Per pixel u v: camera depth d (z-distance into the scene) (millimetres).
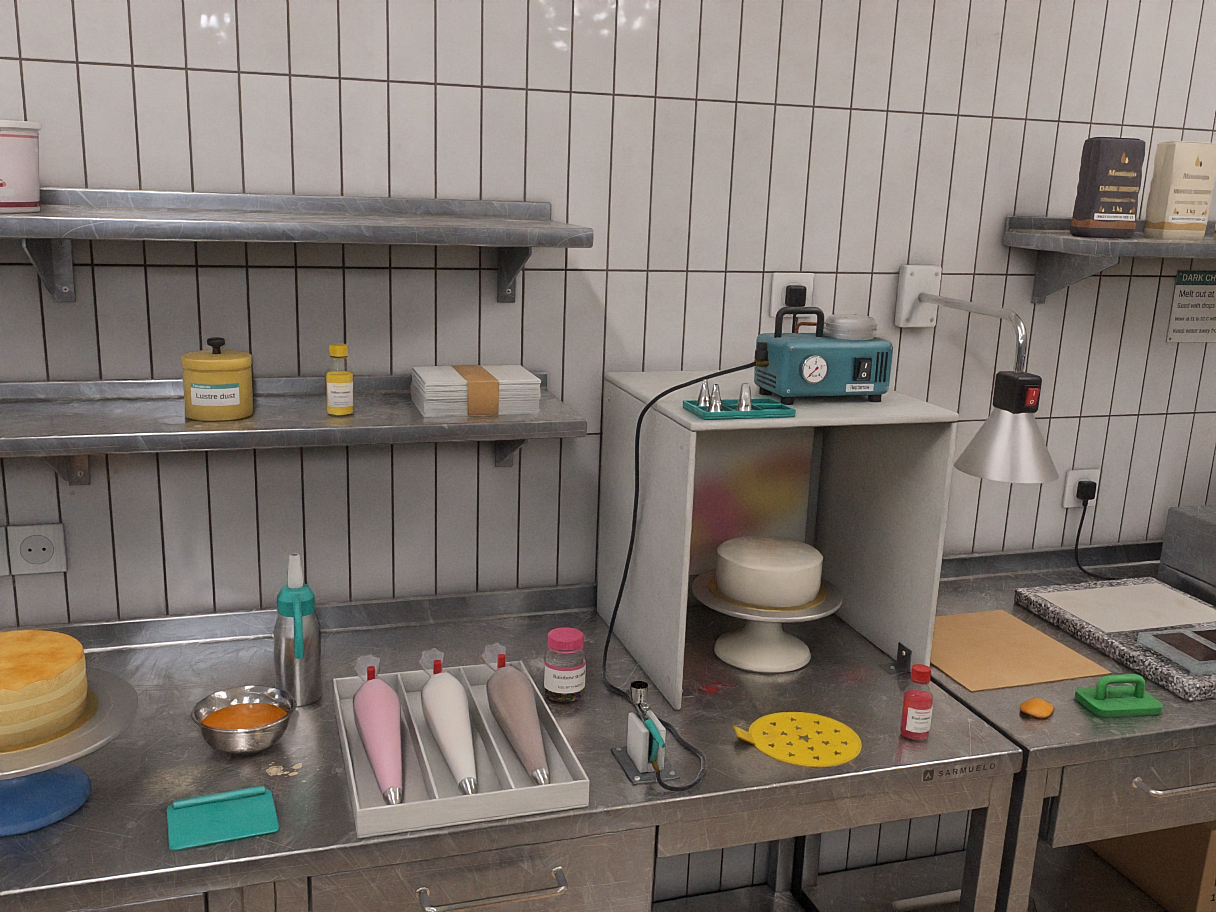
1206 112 2348
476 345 2003
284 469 1955
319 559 2014
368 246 1905
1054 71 2216
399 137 1877
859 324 1830
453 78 1880
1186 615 2174
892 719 1775
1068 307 2364
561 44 1919
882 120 2132
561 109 1946
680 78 1995
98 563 1900
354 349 1941
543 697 1804
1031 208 2278
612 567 2052
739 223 2096
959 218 2234
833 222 2154
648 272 2067
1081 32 2213
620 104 1974
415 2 1833
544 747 1638
